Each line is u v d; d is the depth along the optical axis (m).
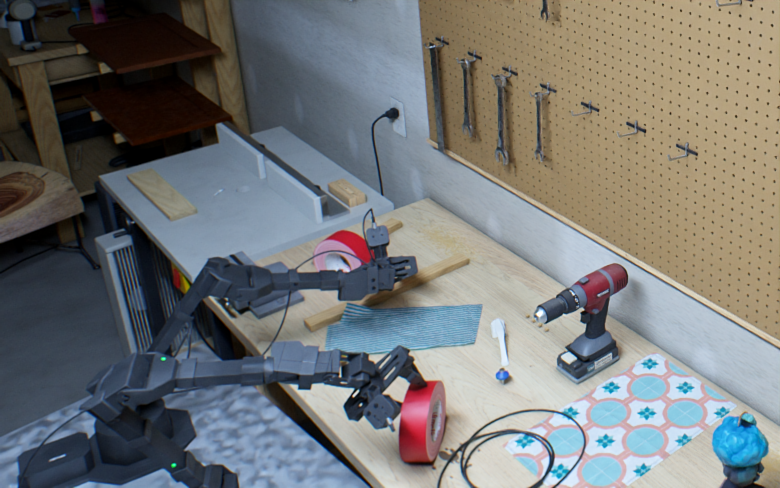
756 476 1.655
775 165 1.717
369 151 3.008
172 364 1.535
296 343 1.622
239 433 1.960
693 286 1.973
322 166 2.994
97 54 3.348
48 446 1.838
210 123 3.487
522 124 2.283
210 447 1.920
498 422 1.905
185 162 2.990
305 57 3.187
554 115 2.178
